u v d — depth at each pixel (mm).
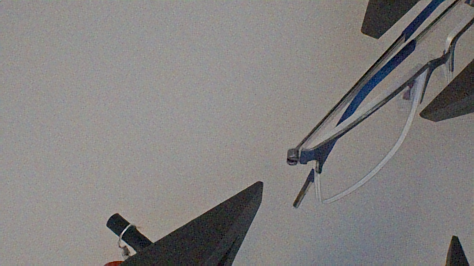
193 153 507
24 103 521
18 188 504
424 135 504
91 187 503
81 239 493
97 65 527
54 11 540
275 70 521
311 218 492
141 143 510
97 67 526
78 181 504
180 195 499
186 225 359
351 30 527
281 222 492
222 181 501
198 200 498
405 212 490
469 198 491
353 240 487
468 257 481
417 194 493
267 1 535
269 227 491
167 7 537
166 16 535
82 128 514
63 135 514
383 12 428
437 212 490
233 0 537
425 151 501
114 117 516
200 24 533
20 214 500
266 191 498
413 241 485
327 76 518
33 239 495
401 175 497
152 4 538
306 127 509
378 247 485
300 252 486
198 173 503
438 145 502
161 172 504
